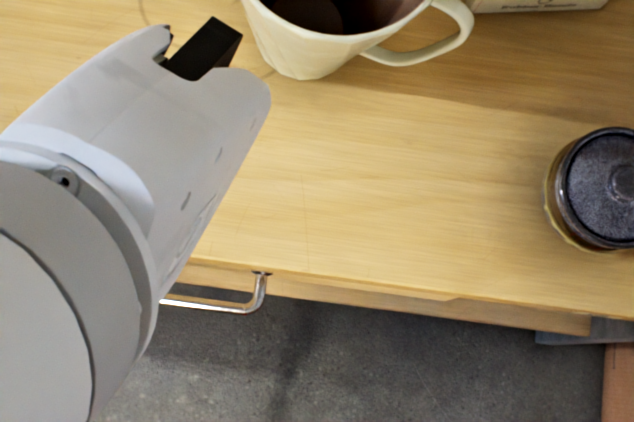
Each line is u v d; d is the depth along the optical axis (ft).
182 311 5.308
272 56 2.335
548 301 2.505
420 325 5.447
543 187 2.415
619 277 2.536
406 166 2.513
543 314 4.710
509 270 2.505
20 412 0.630
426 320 5.455
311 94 2.512
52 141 0.823
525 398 5.455
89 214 0.783
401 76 2.547
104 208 0.817
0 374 0.621
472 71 2.572
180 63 1.030
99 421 5.175
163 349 5.267
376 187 2.496
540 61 2.598
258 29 2.131
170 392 5.239
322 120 2.506
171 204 0.855
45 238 0.724
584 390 5.500
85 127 0.831
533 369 5.484
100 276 0.756
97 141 0.823
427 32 2.573
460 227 2.506
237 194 2.453
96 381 0.737
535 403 5.458
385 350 5.404
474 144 2.543
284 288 4.585
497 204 2.527
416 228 2.493
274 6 2.498
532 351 5.499
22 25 2.452
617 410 5.287
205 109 0.940
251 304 2.696
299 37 1.901
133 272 0.833
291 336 5.356
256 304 2.696
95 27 2.473
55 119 0.828
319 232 2.462
